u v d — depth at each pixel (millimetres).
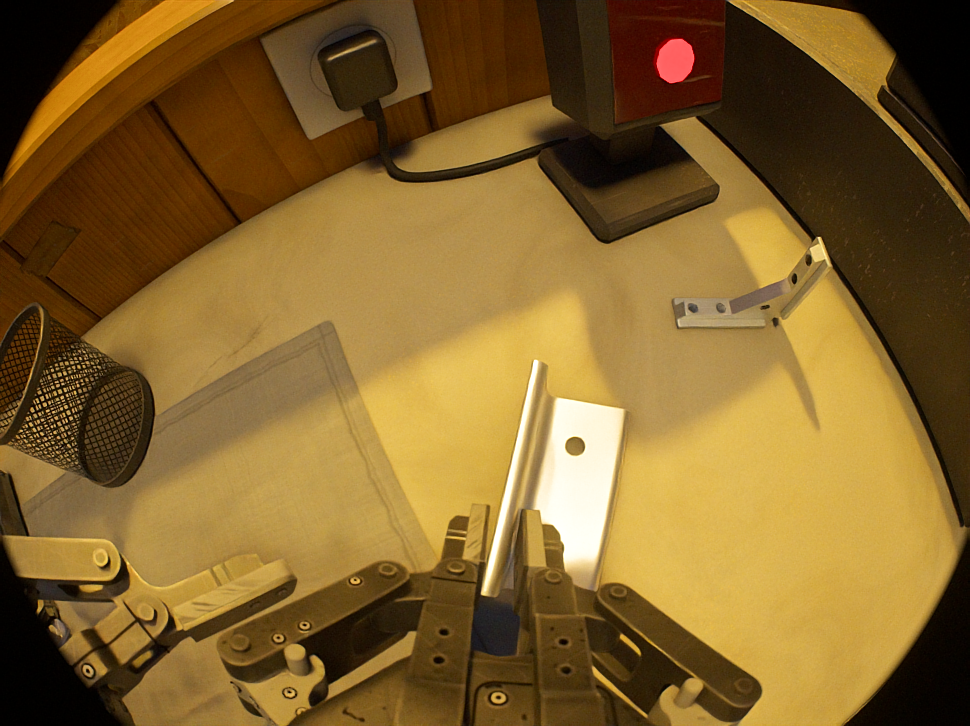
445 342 225
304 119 228
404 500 197
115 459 214
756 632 154
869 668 129
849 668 133
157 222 237
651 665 91
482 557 128
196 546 194
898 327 179
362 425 212
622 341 216
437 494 198
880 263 177
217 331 245
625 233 235
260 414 220
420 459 205
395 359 225
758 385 200
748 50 190
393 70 205
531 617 104
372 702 71
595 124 183
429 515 194
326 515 197
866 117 140
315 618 91
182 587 90
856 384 191
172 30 124
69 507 208
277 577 103
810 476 178
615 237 234
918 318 161
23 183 126
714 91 178
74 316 248
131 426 206
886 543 155
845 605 148
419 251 248
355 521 195
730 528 176
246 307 249
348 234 260
